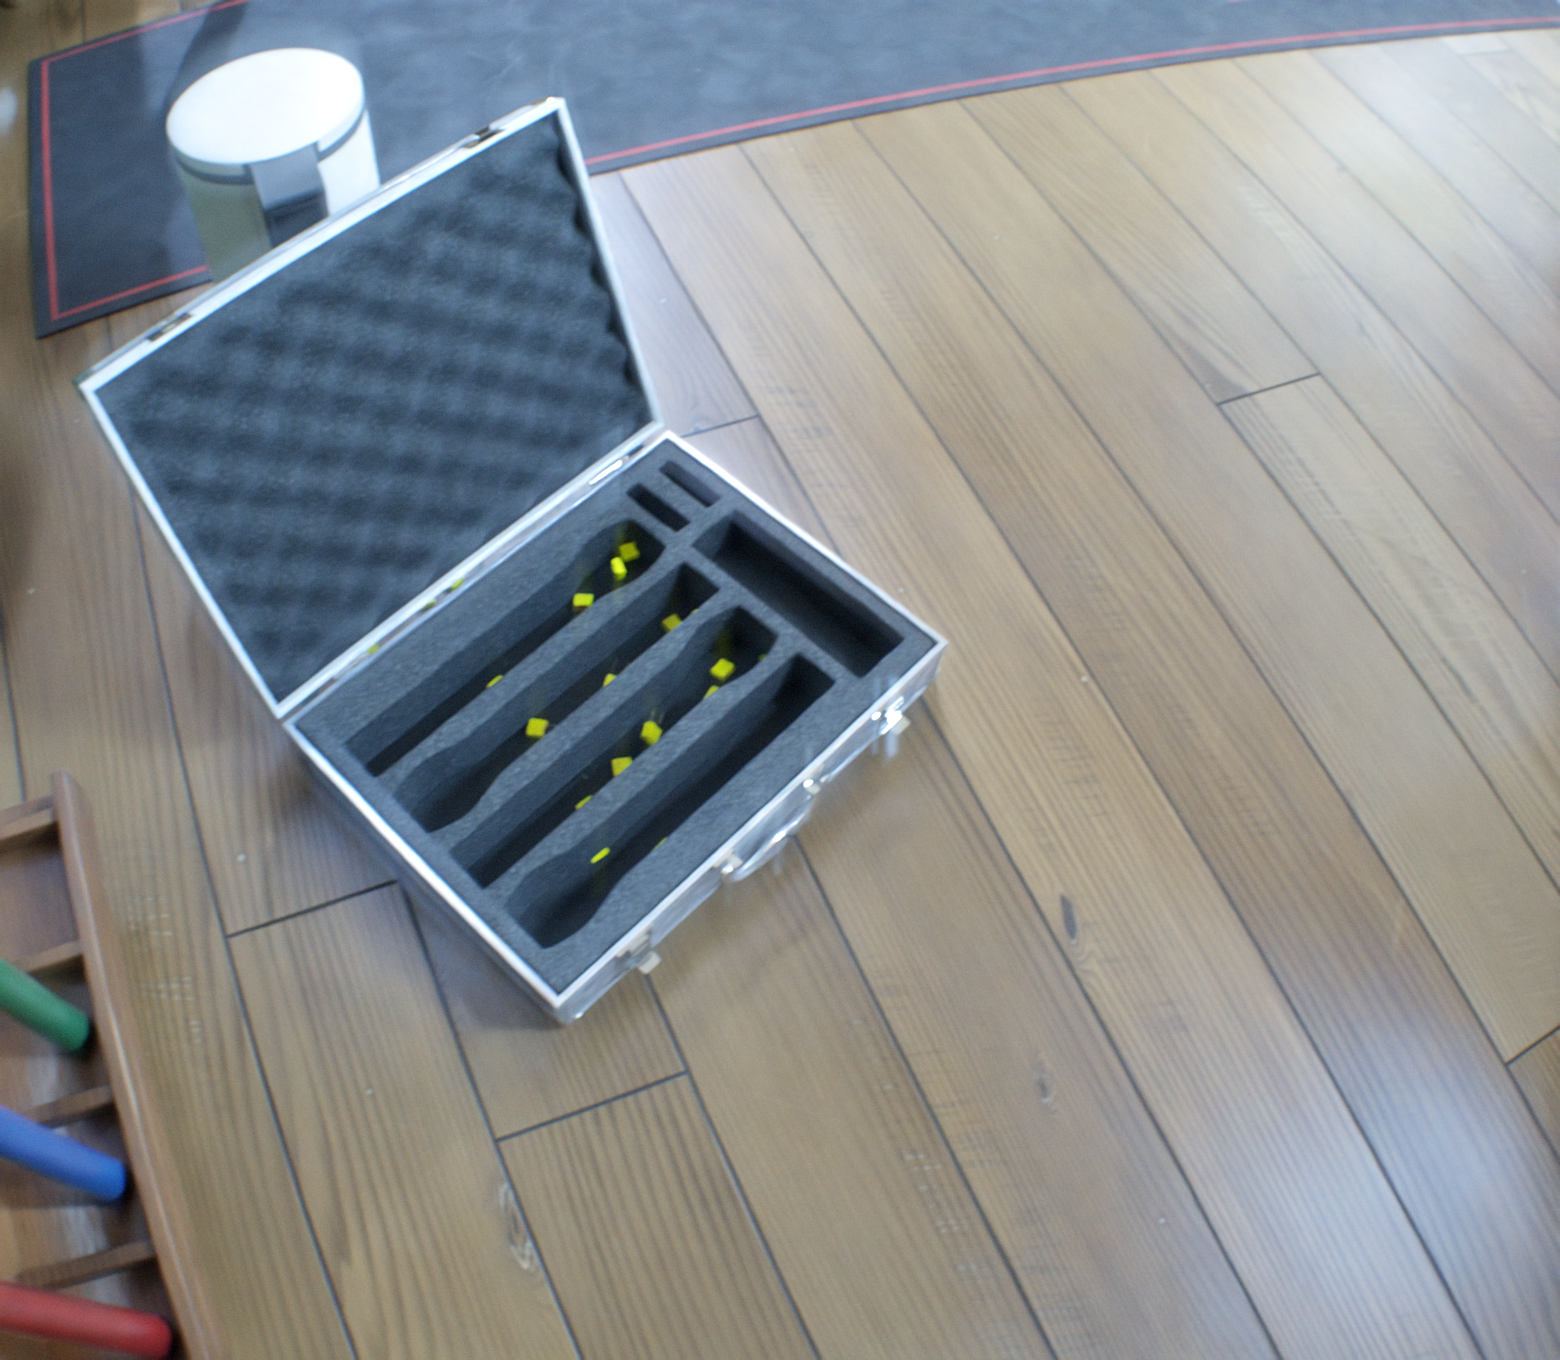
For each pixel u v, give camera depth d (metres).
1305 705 1.085
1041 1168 0.870
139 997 0.900
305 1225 0.822
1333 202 1.470
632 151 1.432
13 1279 0.651
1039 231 1.395
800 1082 0.900
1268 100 1.582
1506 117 1.631
